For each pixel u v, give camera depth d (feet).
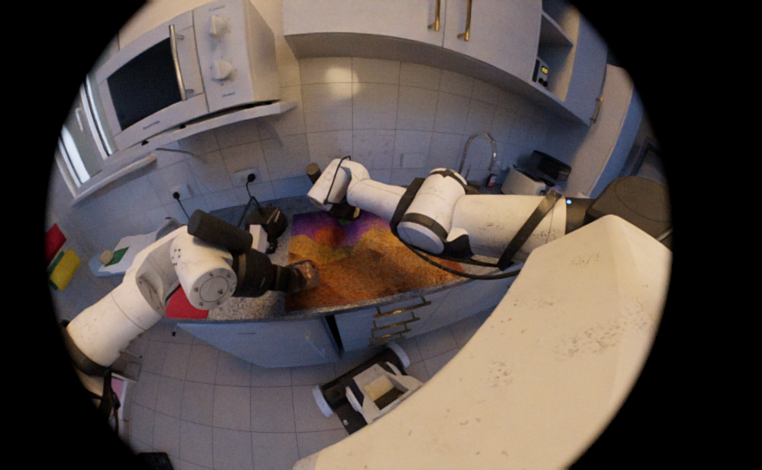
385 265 1.792
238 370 3.017
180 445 1.336
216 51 0.645
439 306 2.383
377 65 1.760
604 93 1.032
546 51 1.155
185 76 0.668
